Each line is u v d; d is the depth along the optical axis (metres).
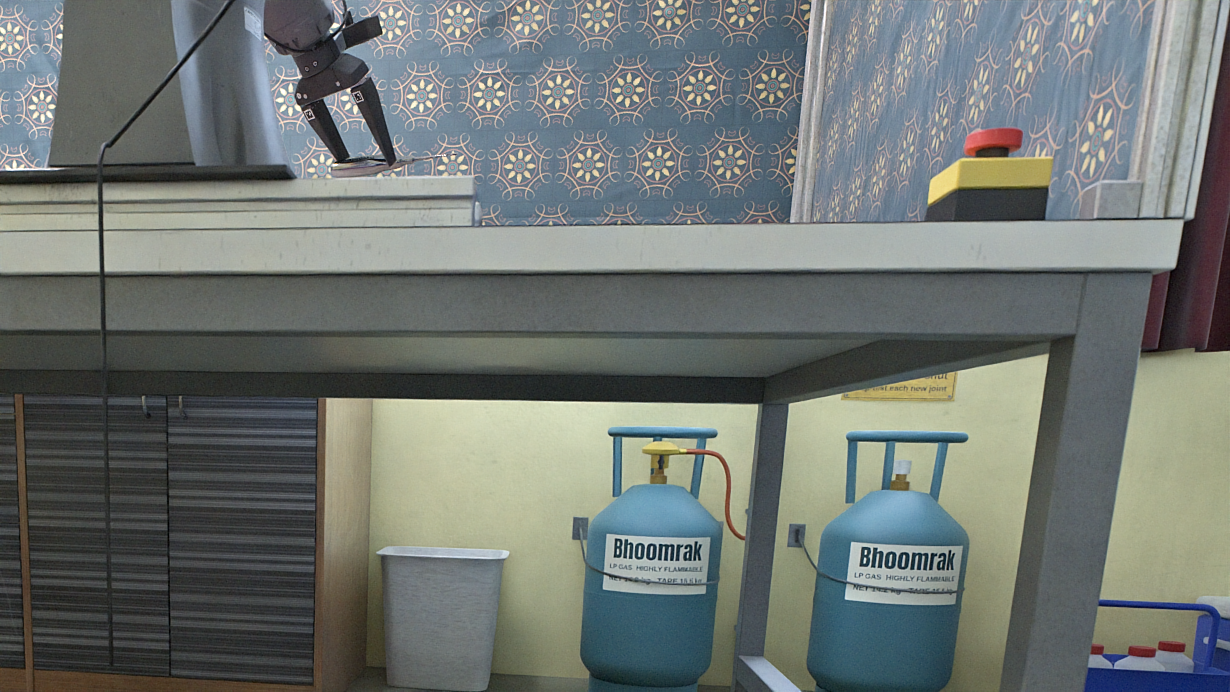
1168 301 2.560
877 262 0.856
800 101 1.982
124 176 0.931
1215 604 2.537
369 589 3.090
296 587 2.479
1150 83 0.819
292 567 2.471
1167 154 0.816
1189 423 2.654
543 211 2.089
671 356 1.647
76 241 0.954
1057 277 0.847
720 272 0.885
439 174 2.106
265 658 2.526
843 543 2.558
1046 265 0.838
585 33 2.016
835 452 2.806
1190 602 2.731
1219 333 2.557
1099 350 0.852
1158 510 2.703
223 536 2.485
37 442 2.518
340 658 2.728
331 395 2.168
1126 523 2.721
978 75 1.233
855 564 2.536
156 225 0.951
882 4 1.620
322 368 2.050
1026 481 2.742
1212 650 2.480
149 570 2.532
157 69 0.910
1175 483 2.685
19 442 2.526
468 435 2.958
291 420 2.406
